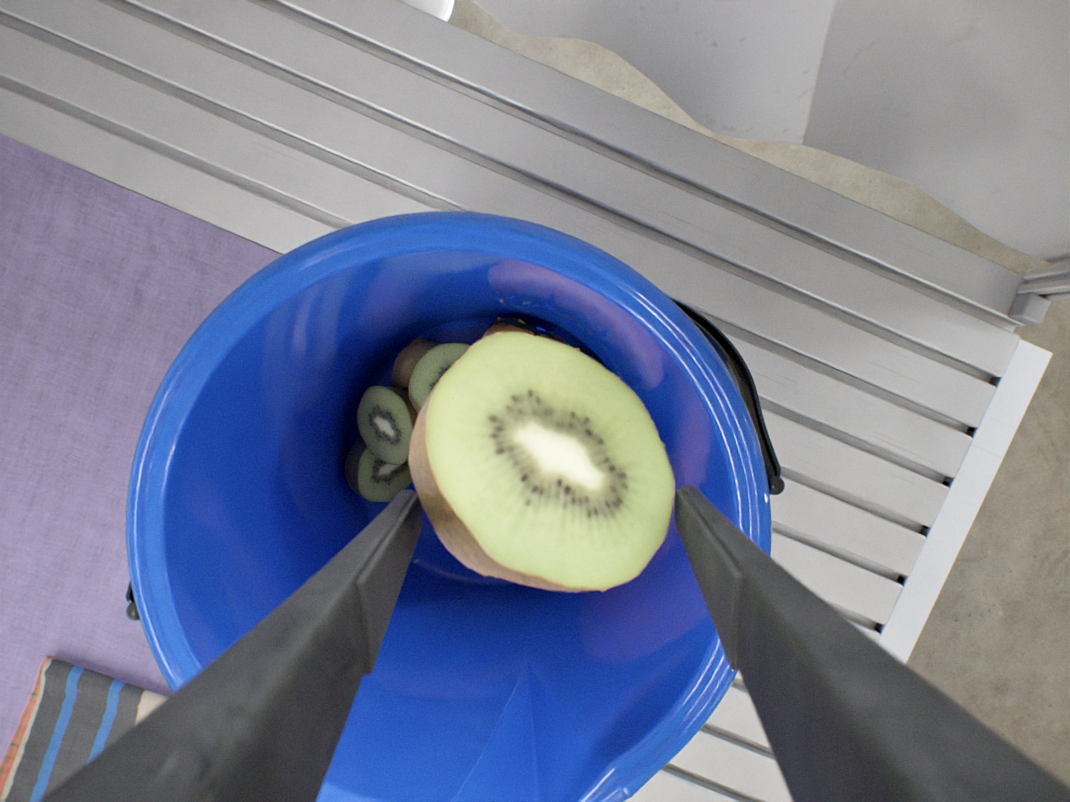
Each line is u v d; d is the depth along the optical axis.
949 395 0.560
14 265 0.543
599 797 0.304
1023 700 1.520
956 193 0.524
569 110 0.539
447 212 0.284
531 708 0.389
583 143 0.553
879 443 0.562
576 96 0.538
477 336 0.544
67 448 0.555
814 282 0.552
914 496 0.566
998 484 1.481
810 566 0.570
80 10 0.529
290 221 0.544
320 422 0.466
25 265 0.543
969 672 1.513
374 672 0.397
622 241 0.548
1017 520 1.487
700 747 0.581
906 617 0.577
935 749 0.064
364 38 0.535
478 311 0.501
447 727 0.367
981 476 0.569
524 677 0.414
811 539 0.580
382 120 0.550
